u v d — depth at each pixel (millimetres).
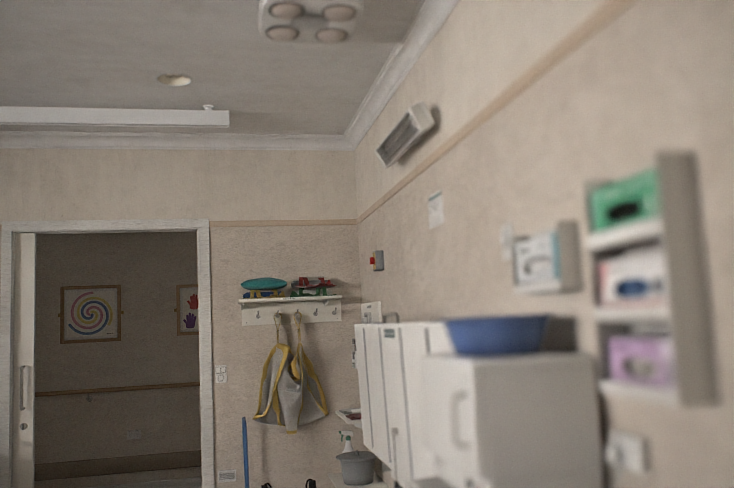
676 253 1258
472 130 2445
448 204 2752
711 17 1240
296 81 3597
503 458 1531
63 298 5732
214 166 4546
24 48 3021
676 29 1337
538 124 1939
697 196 1282
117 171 4410
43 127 4179
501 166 2209
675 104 1346
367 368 3560
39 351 5660
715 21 1230
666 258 1252
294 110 4084
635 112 1478
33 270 4268
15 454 4119
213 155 4554
